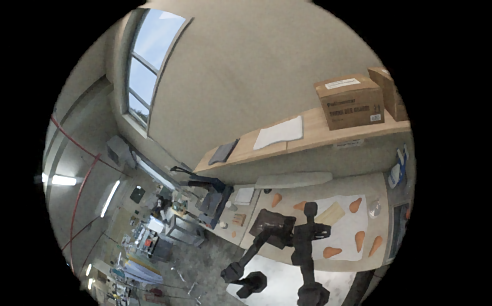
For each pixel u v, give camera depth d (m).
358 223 0.313
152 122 1.042
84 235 1.228
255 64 0.343
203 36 0.265
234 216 1.082
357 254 0.209
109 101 0.970
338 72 0.183
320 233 0.280
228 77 0.441
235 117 0.639
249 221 0.937
